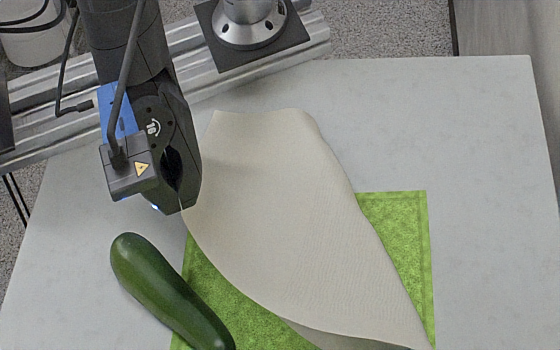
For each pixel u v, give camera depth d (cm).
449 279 88.9
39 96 105.0
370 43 265.6
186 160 70.9
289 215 91.0
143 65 65.9
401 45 264.5
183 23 112.6
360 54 262.2
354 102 107.3
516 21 138.5
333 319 77.6
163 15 278.4
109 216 95.9
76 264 91.5
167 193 72.1
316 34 110.6
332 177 93.9
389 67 111.5
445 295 87.6
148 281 83.8
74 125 101.1
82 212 96.4
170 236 93.8
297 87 109.5
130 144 58.1
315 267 84.1
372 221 94.0
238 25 107.7
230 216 89.1
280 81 110.3
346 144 102.5
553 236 92.2
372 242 86.1
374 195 96.5
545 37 113.7
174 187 72.9
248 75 109.3
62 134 101.0
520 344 83.3
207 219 83.2
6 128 99.5
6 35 232.6
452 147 101.6
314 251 86.1
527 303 86.5
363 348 83.1
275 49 107.6
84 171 100.7
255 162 99.2
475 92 107.8
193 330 81.3
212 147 101.7
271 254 85.7
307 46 112.1
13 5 225.2
